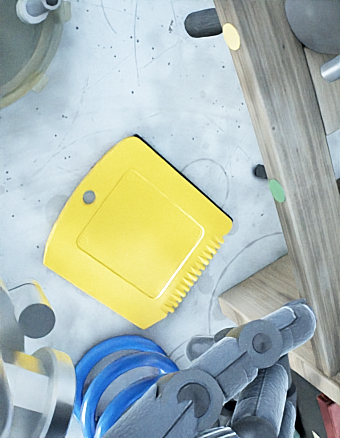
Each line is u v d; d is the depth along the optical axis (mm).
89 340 366
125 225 351
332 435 333
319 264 256
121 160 338
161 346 392
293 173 235
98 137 333
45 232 334
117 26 320
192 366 186
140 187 349
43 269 339
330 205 249
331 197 248
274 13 212
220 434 169
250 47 211
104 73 324
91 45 316
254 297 381
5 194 317
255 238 403
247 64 214
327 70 198
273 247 413
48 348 239
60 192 332
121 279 359
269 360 187
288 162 233
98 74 323
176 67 343
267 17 211
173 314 389
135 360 343
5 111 305
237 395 236
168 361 359
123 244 354
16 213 323
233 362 184
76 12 307
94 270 349
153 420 167
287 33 216
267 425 173
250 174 387
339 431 325
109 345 364
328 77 200
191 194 365
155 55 335
